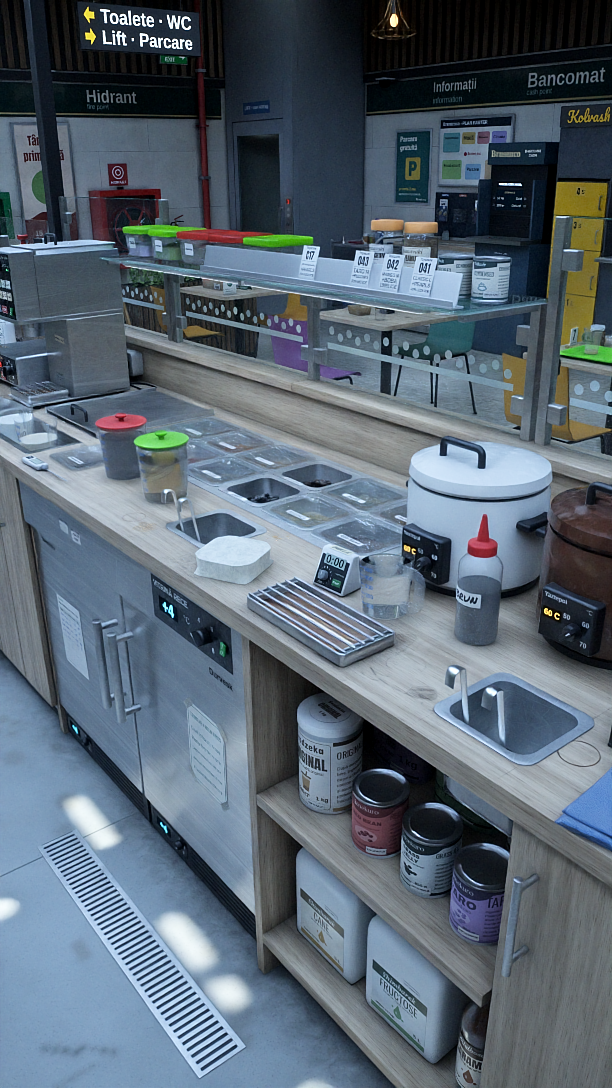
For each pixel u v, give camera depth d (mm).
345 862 1481
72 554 2118
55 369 2884
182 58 9076
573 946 1052
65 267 2656
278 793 1648
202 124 9413
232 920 1990
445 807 1438
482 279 1681
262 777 1643
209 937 1946
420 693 1251
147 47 7575
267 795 1643
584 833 969
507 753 1117
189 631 1697
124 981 1838
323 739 1525
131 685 2092
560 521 1289
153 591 1785
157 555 1705
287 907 1825
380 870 1463
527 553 1496
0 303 2700
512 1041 1203
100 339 2804
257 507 1932
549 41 7304
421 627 1429
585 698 1233
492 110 7999
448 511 1463
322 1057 1673
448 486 1449
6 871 2134
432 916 1370
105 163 8982
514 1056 1208
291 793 1647
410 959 1480
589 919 1018
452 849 1372
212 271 2210
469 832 1543
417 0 8305
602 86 7073
